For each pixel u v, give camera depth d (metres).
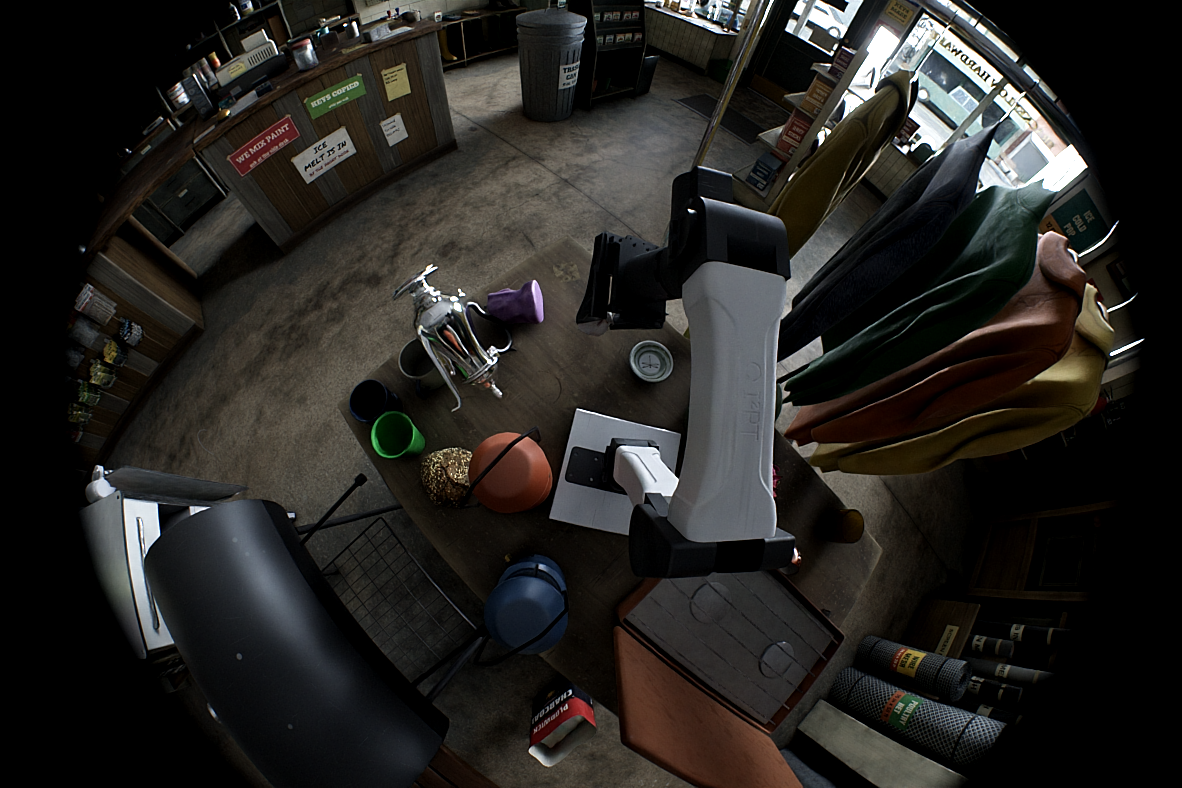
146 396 1.066
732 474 0.193
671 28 2.766
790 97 1.396
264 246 1.556
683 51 2.944
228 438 1.162
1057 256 0.239
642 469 0.393
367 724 0.335
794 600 0.556
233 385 1.253
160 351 1.068
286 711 0.263
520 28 1.518
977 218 0.393
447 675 0.642
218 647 0.257
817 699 1.117
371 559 1.143
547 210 1.864
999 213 0.297
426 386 0.630
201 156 1.267
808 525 0.659
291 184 1.282
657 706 0.315
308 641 0.381
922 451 0.496
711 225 0.204
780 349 0.720
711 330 0.209
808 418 0.828
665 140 2.313
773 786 0.247
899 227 0.332
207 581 0.306
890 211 0.538
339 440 1.283
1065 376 0.240
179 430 1.093
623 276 0.361
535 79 1.855
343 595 1.062
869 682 0.992
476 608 1.151
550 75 1.827
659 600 0.535
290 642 0.352
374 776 0.266
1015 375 0.275
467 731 0.939
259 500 0.505
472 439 0.634
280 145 1.065
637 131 2.311
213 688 0.215
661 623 0.521
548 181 1.958
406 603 1.108
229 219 1.598
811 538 0.649
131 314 0.794
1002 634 0.766
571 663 0.514
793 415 1.623
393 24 1.117
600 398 0.696
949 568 1.427
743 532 0.191
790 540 0.191
